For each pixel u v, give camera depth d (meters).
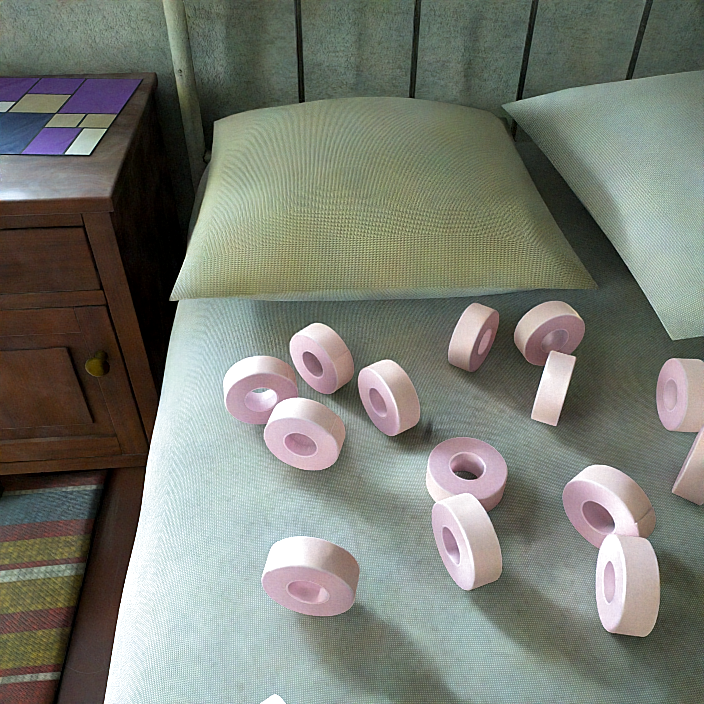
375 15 1.126
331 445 0.585
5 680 0.987
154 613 0.523
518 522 0.577
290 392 0.638
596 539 0.553
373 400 0.649
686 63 1.223
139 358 1.005
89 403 1.069
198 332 0.773
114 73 1.126
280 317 0.785
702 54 1.215
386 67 1.183
